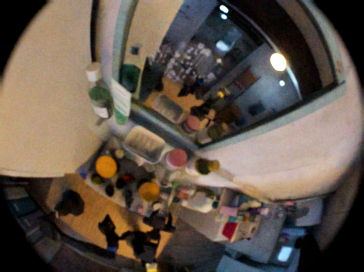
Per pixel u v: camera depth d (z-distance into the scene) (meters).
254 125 0.176
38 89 0.056
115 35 0.110
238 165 0.358
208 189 0.925
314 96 0.064
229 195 0.573
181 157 0.293
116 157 0.584
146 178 0.631
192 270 0.912
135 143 0.286
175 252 1.056
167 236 0.614
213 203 0.615
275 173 0.291
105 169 0.388
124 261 0.645
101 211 0.483
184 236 1.257
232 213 0.422
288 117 0.114
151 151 0.301
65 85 0.124
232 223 0.703
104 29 0.112
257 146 0.232
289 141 0.163
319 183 0.175
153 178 0.589
